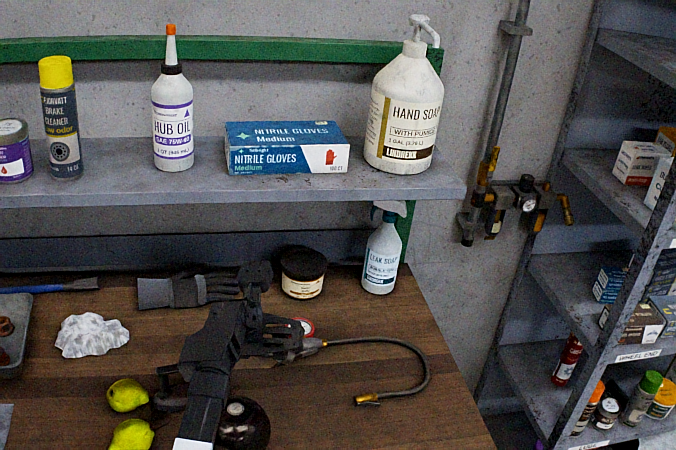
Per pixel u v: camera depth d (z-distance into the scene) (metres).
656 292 1.630
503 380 2.130
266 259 1.619
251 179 1.204
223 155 1.280
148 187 1.141
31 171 1.131
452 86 1.461
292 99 1.403
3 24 1.170
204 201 1.162
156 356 1.288
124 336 1.304
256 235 1.571
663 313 1.514
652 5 1.418
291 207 1.567
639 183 1.458
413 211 1.585
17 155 1.082
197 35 1.263
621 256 1.844
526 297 1.911
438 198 1.264
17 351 1.240
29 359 1.231
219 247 1.569
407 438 1.169
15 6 1.156
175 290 1.439
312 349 1.326
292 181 1.212
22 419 1.098
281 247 1.607
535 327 2.003
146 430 1.055
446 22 1.366
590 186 1.474
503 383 2.141
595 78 1.509
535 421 1.744
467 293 1.862
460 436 1.183
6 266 1.473
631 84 1.540
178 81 1.116
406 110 1.196
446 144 1.550
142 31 1.247
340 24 1.324
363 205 1.606
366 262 1.519
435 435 1.181
